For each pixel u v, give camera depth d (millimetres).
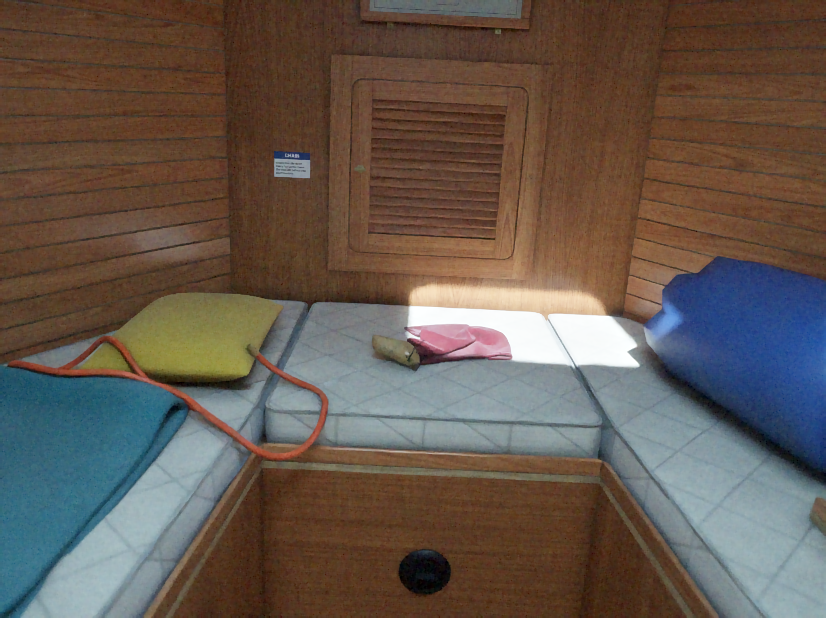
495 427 1321
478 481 1334
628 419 1343
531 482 1333
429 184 1902
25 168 1437
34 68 1412
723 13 1644
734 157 1664
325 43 1802
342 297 2009
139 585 880
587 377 1546
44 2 1402
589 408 1384
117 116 1595
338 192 1904
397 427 1322
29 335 1518
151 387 1201
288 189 1917
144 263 1734
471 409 1353
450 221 1934
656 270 1896
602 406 1402
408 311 1932
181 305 1519
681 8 1737
